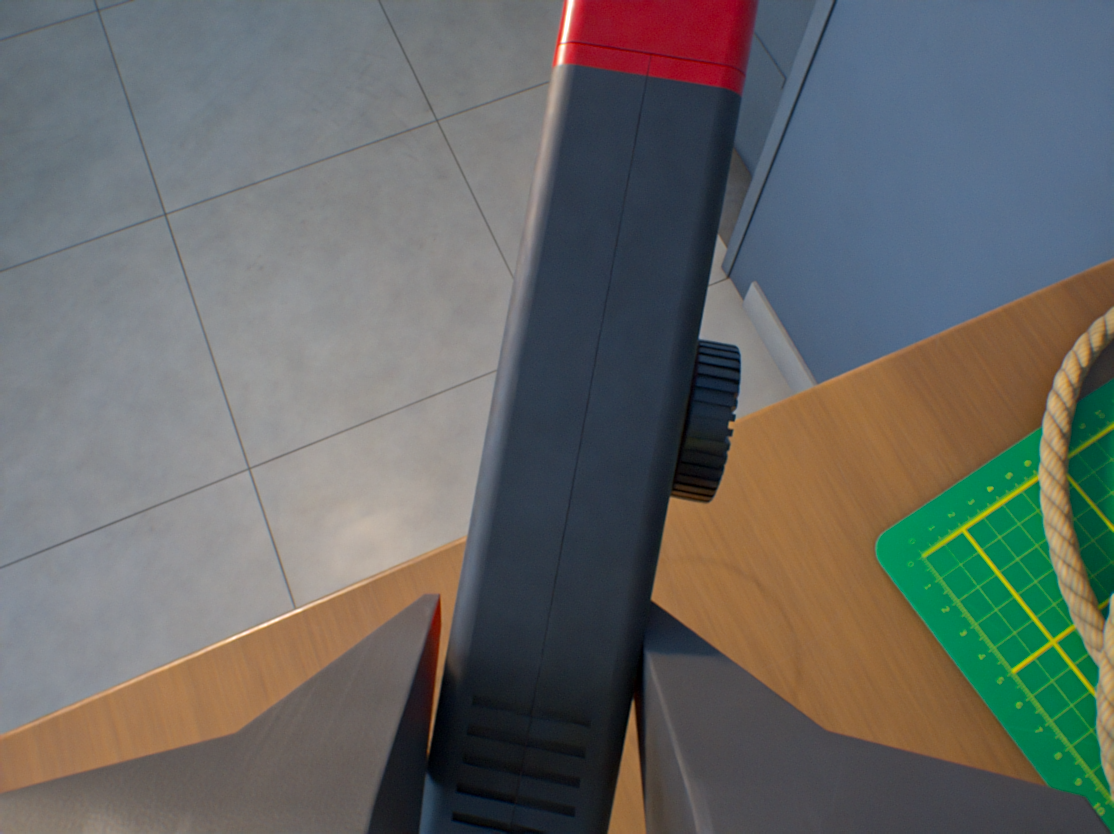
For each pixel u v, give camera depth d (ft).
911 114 2.519
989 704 1.007
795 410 1.148
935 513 1.088
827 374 3.645
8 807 0.251
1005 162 2.249
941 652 1.036
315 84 4.621
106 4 4.808
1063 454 1.084
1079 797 0.261
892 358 1.177
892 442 1.133
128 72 4.637
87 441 3.881
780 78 3.784
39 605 3.617
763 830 0.248
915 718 1.009
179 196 4.356
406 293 4.169
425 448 3.885
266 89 4.605
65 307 4.123
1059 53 1.968
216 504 3.782
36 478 3.816
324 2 4.829
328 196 4.365
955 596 1.051
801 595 1.059
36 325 4.087
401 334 4.090
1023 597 1.051
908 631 1.045
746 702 0.319
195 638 3.575
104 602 3.625
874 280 3.036
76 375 3.997
